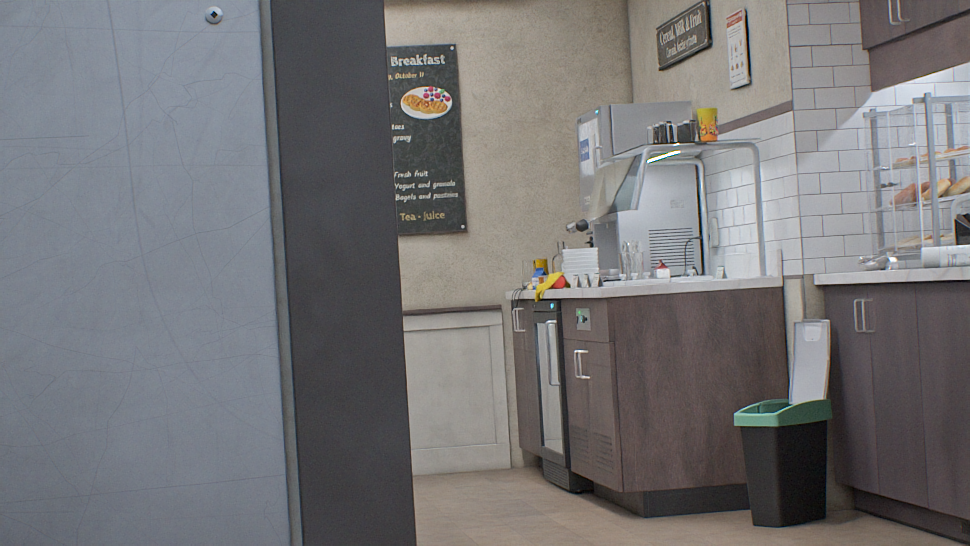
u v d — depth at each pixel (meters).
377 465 0.820
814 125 6.737
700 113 7.018
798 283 6.779
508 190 9.076
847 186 6.751
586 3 9.149
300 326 0.816
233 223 0.822
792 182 6.780
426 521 7.161
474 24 9.067
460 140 9.026
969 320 5.442
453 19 9.053
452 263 9.030
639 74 9.007
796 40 6.733
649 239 7.871
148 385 0.815
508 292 8.934
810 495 6.474
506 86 9.084
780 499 6.370
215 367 0.820
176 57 0.820
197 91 0.821
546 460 8.245
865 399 6.353
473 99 9.060
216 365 0.820
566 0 9.134
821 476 6.517
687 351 6.894
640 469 6.860
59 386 0.810
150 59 0.818
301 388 0.816
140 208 0.816
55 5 0.813
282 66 0.817
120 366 0.814
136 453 0.814
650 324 6.876
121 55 0.816
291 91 0.818
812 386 6.602
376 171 0.822
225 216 0.821
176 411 0.817
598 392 7.095
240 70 0.824
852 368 6.464
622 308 6.862
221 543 0.819
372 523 0.819
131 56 0.817
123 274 0.815
